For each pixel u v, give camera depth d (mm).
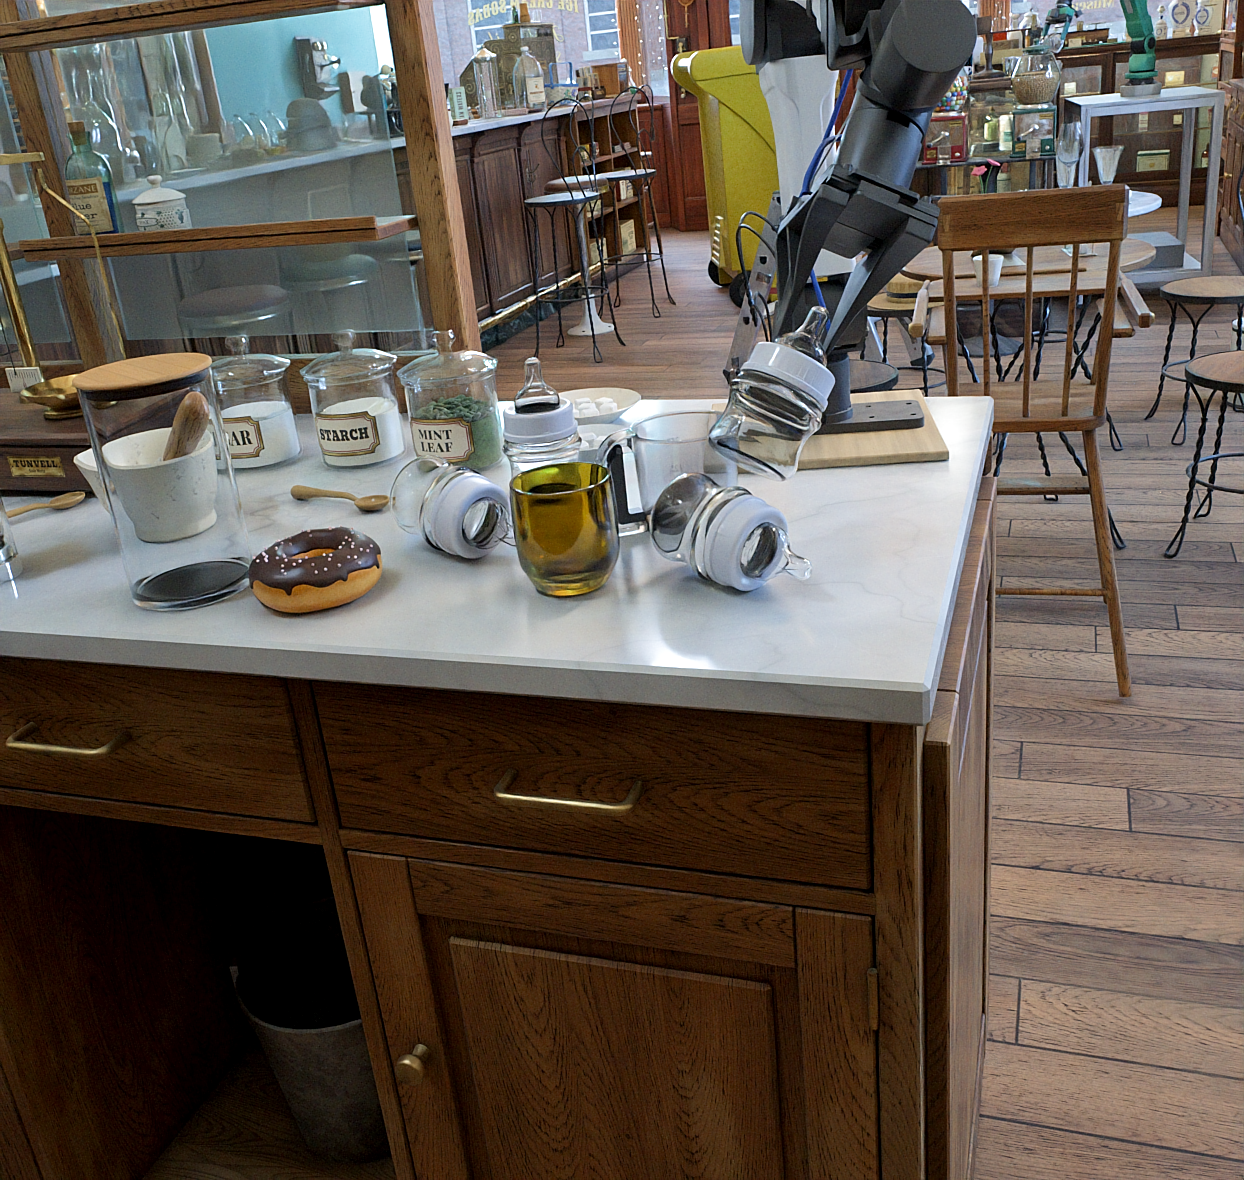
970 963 1209
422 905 1010
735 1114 990
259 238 1367
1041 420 2422
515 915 981
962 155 4996
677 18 9261
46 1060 1332
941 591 875
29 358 1423
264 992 1506
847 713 775
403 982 1052
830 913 883
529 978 1006
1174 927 1877
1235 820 2105
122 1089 1444
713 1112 997
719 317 6529
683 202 9744
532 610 916
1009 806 2208
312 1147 1488
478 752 929
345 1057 1380
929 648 796
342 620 934
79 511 1263
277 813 1023
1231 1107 1562
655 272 8114
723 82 6223
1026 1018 1736
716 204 6952
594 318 6478
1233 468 3674
